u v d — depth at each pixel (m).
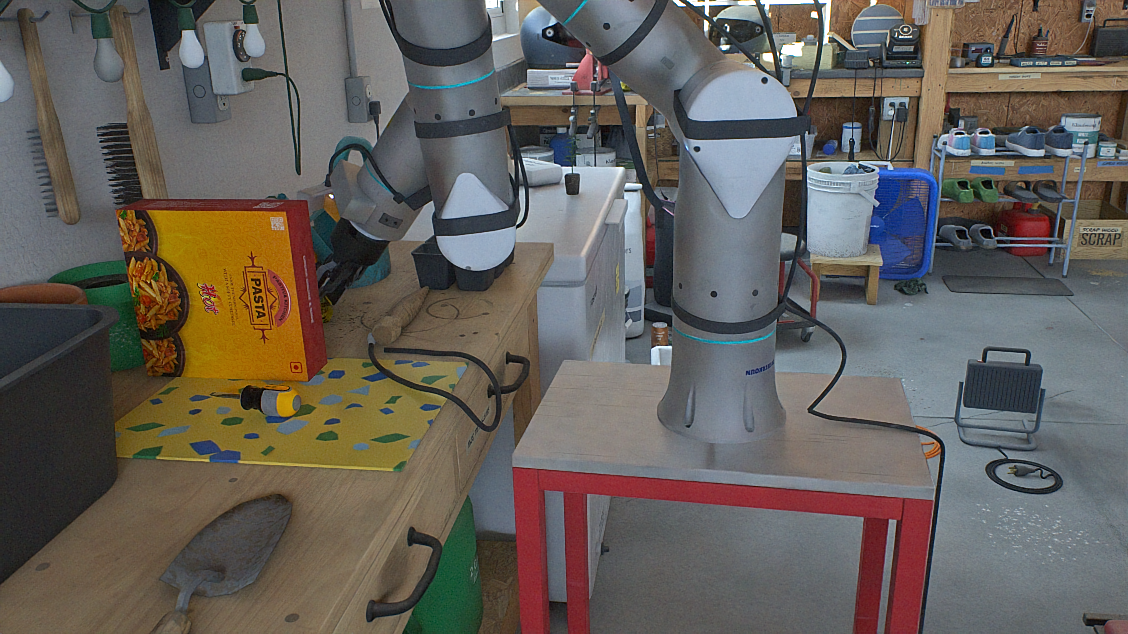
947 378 3.289
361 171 1.240
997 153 4.207
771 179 1.010
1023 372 2.771
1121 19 4.622
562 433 1.124
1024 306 3.971
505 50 3.944
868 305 4.033
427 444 0.980
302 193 1.262
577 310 1.861
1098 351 3.485
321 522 0.843
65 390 0.818
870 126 4.438
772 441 1.091
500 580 1.812
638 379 1.270
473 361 1.180
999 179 4.477
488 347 1.238
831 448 1.071
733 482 1.030
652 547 2.356
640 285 3.663
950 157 4.542
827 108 5.066
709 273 1.042
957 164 4.481
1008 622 2.051
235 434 1.006
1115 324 3.744
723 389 1.084
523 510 1.098
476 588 1.649
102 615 0.724
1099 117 4.376
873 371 3.363
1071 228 4.242
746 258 1.031
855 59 4.392
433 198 1.140
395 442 0.979
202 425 1.029
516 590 1.815
